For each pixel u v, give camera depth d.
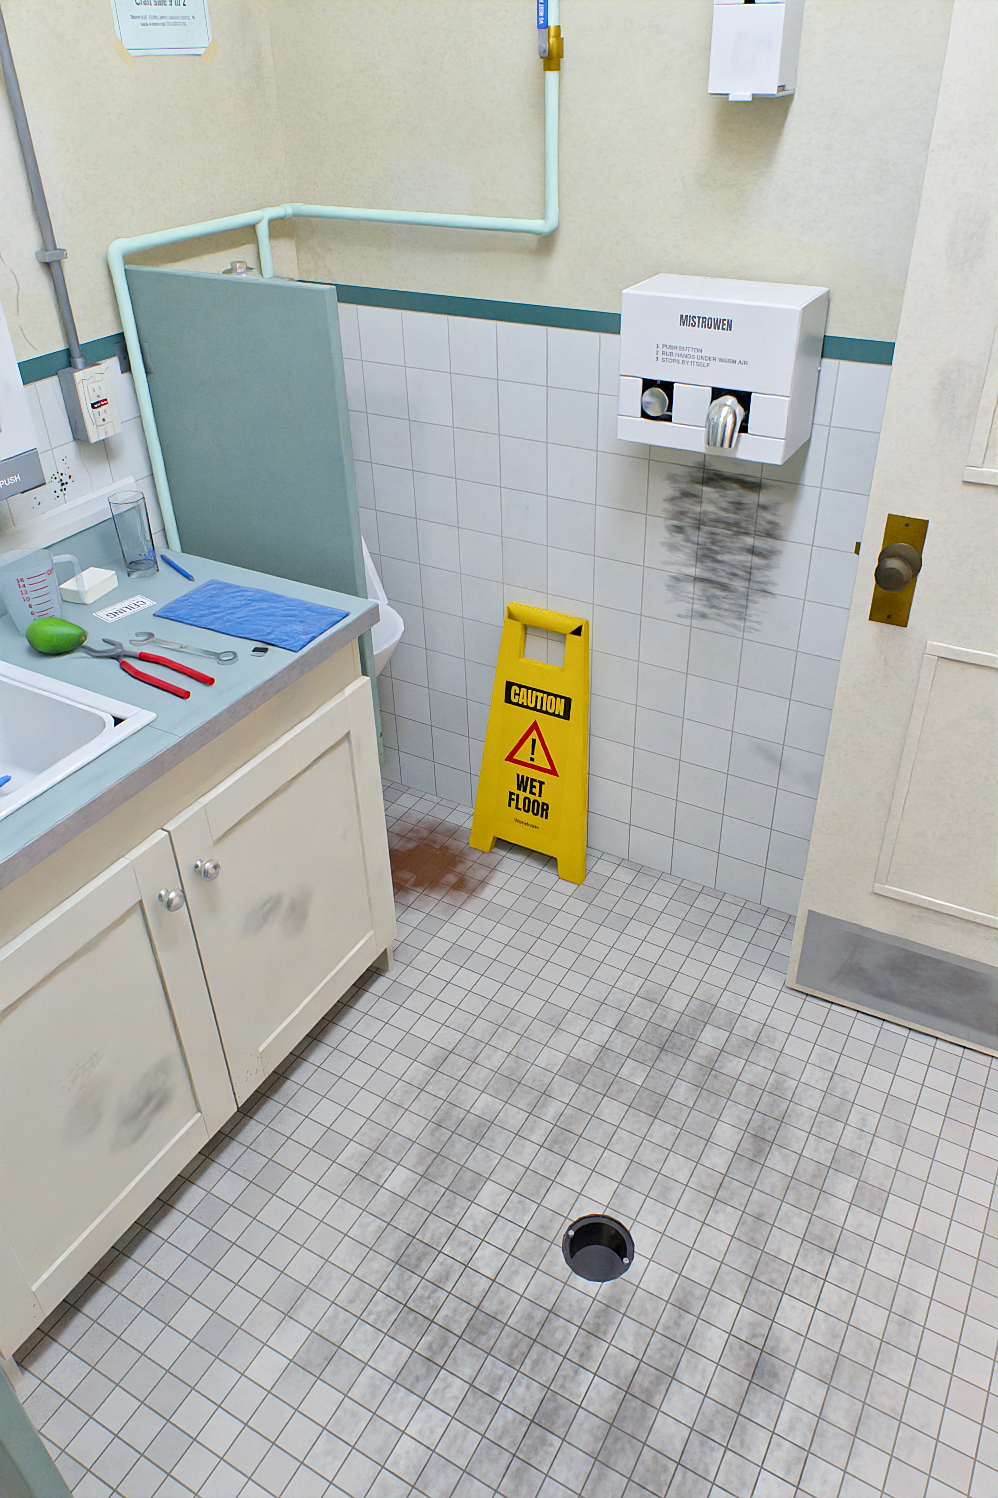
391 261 2.088
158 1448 1.531
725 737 2.254
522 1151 1.919
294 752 1.749
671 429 1.793
